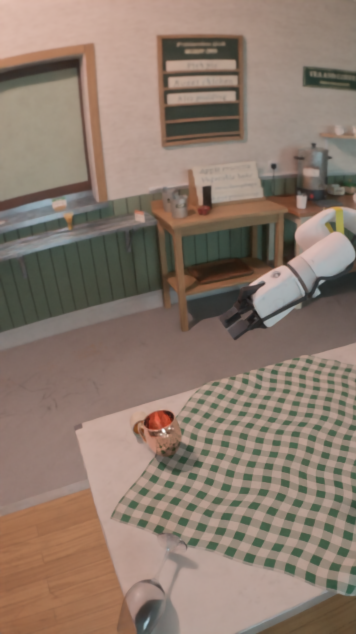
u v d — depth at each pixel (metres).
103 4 1.954
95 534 1.844
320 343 3.020
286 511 1.039
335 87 2.938
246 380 1.414
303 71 2.767
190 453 1.186
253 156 3.062
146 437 1.132
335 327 3.192
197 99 2.606
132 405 2.521
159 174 2.851
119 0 1.976
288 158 3.186
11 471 2.113
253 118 2.874
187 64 2.421
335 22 2.590
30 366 2.851
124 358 2.896
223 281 3.140
